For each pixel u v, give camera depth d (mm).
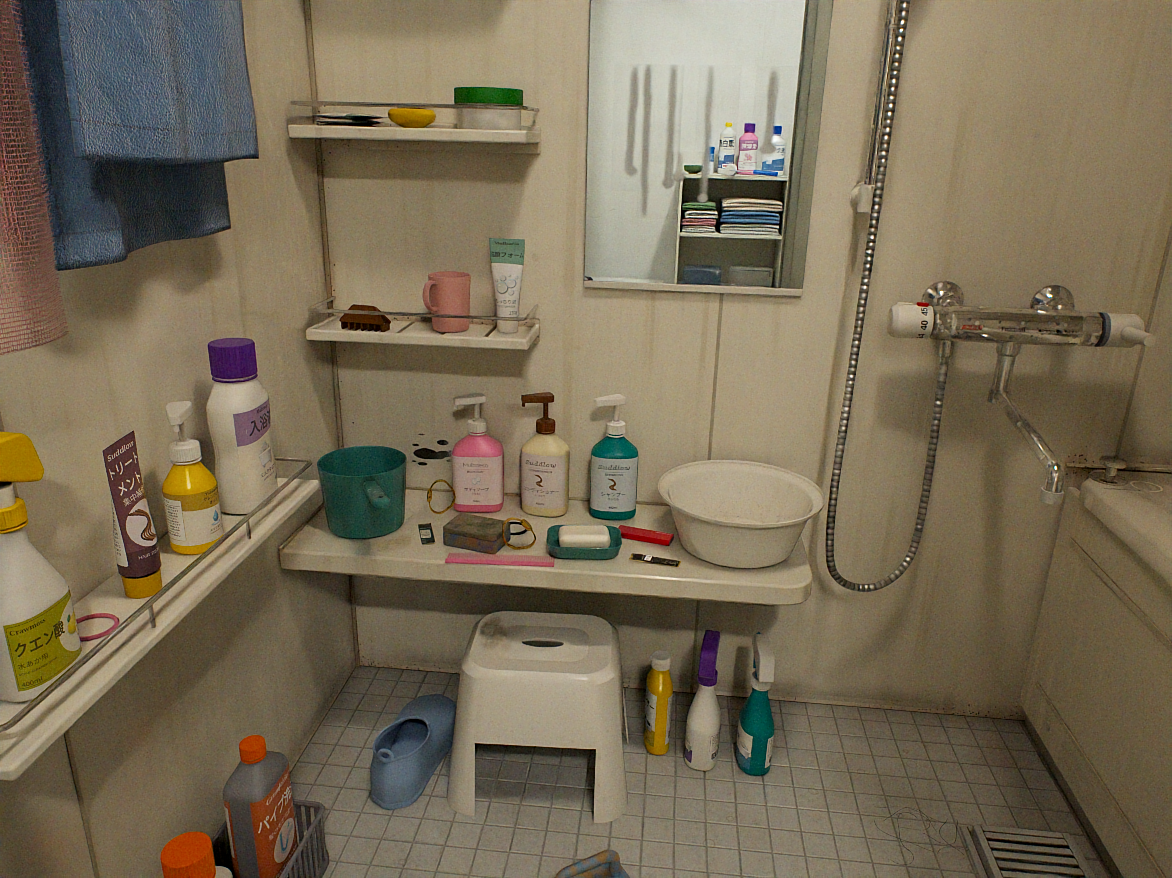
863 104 1321
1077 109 1293
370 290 1499
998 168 1331
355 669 1748
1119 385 1420
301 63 1353
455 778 1383
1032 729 1597
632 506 1497
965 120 1314
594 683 1322
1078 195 1332
